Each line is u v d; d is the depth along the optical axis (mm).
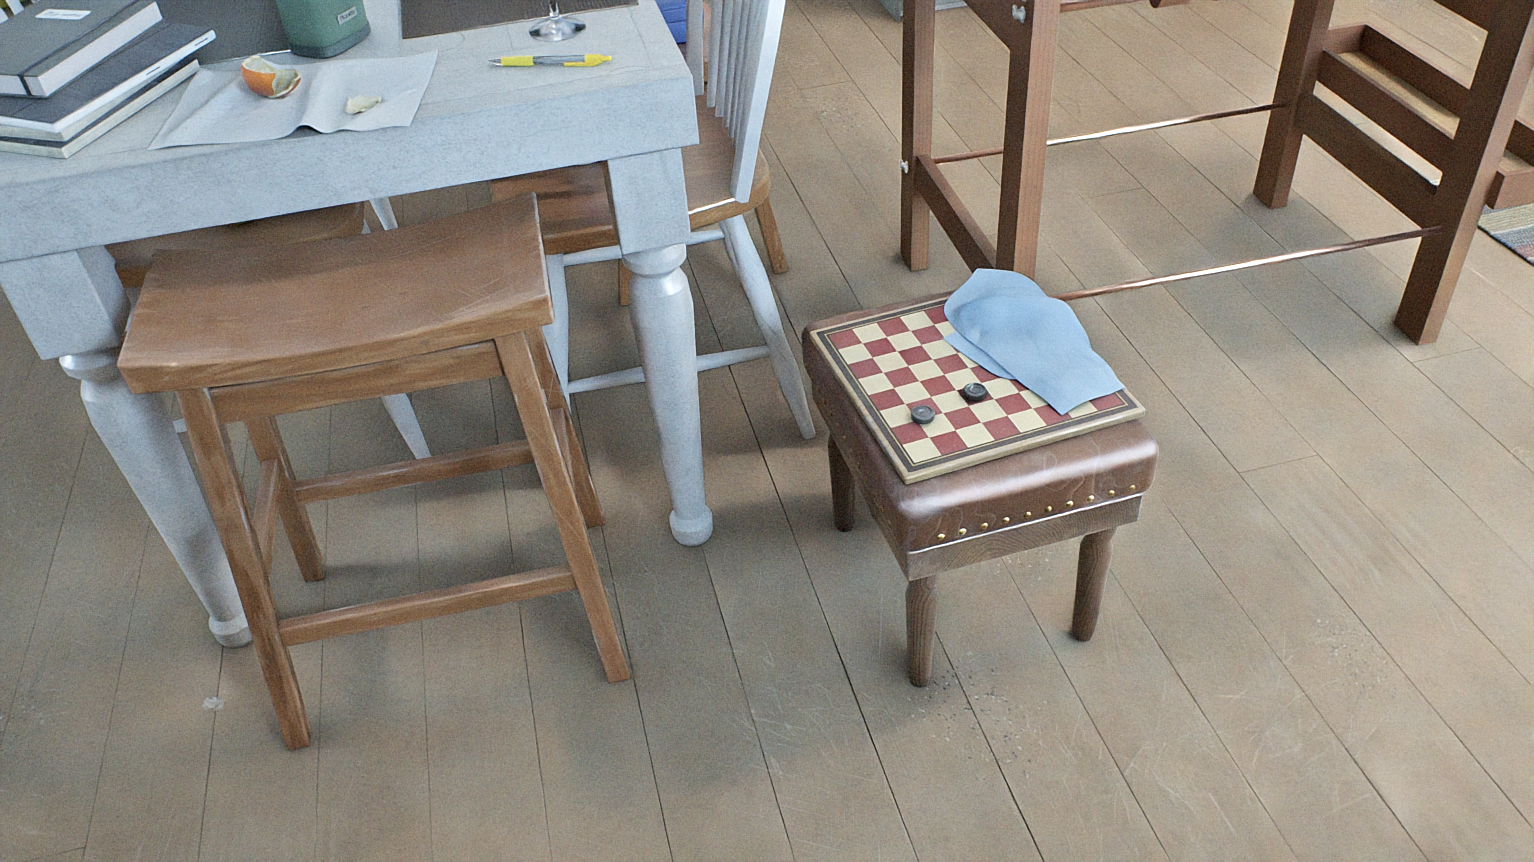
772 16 1574
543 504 1961
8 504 2032
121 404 1469
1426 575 1747
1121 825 1474
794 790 1535
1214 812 1480
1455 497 1862
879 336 1610
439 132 1353
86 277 1355
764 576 1815
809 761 1566
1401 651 1648
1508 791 1480
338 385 1372
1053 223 2525
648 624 1757
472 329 1343
